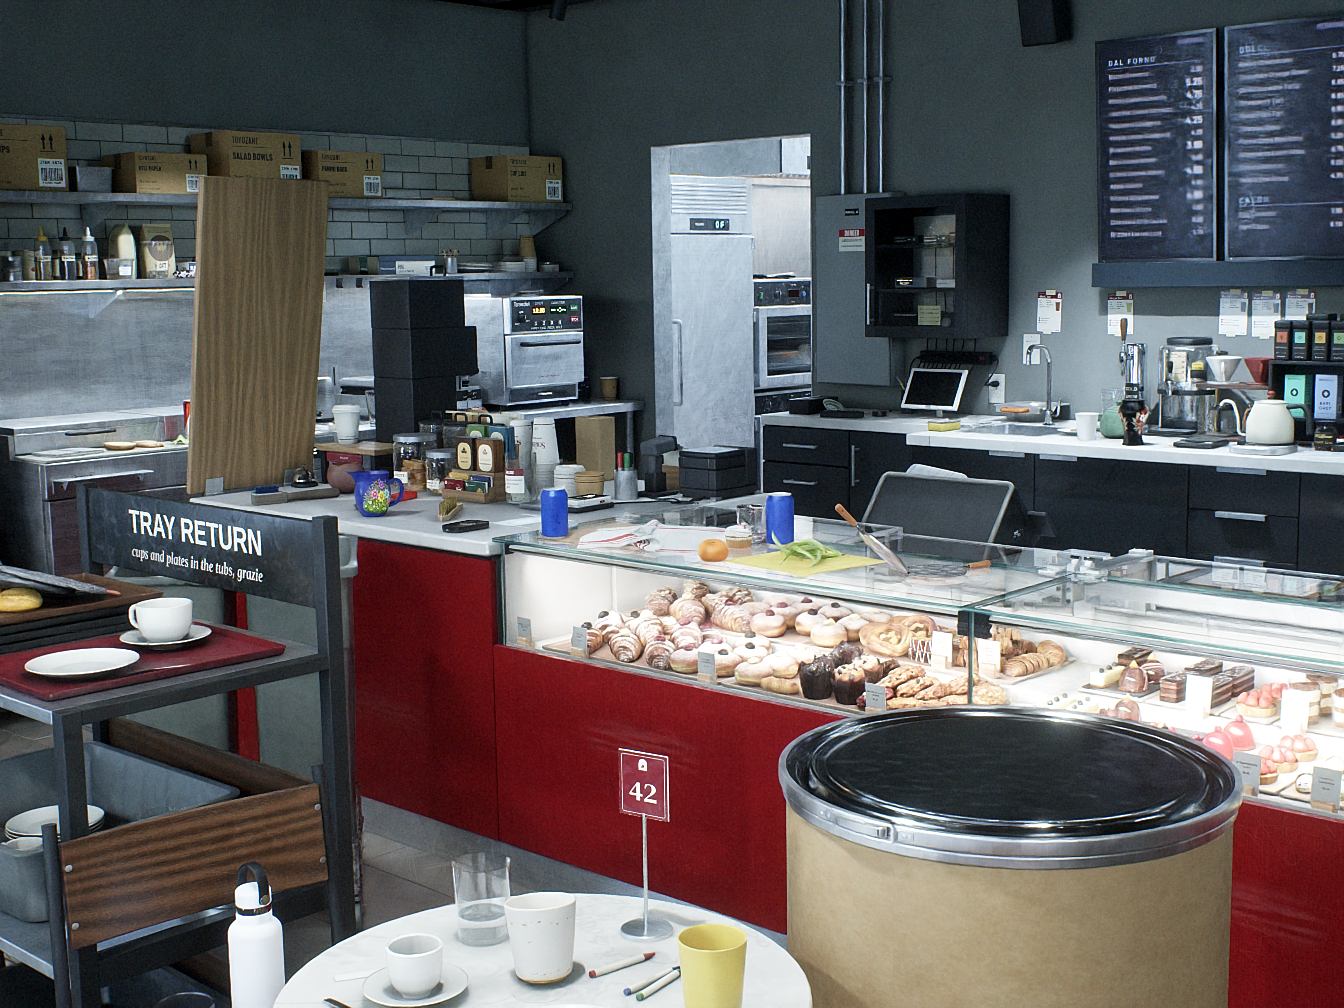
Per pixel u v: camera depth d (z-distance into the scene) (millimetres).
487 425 4945
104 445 6133
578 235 8150
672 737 3783
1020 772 2096
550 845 4112
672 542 3985
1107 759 2145
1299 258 5687
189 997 2315
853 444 6609
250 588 2781
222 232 4913
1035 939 1870
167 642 2687
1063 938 1870
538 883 4165
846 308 6973
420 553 4330
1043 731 2277
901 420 6541
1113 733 2262
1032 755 2167
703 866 3763
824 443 6707
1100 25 6176
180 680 2495
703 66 7491
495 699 4191
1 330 6395
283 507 4818
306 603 2675
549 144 8215
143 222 6800
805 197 9944
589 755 3979
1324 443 5219
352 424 5338
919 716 2362
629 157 7861
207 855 2430
